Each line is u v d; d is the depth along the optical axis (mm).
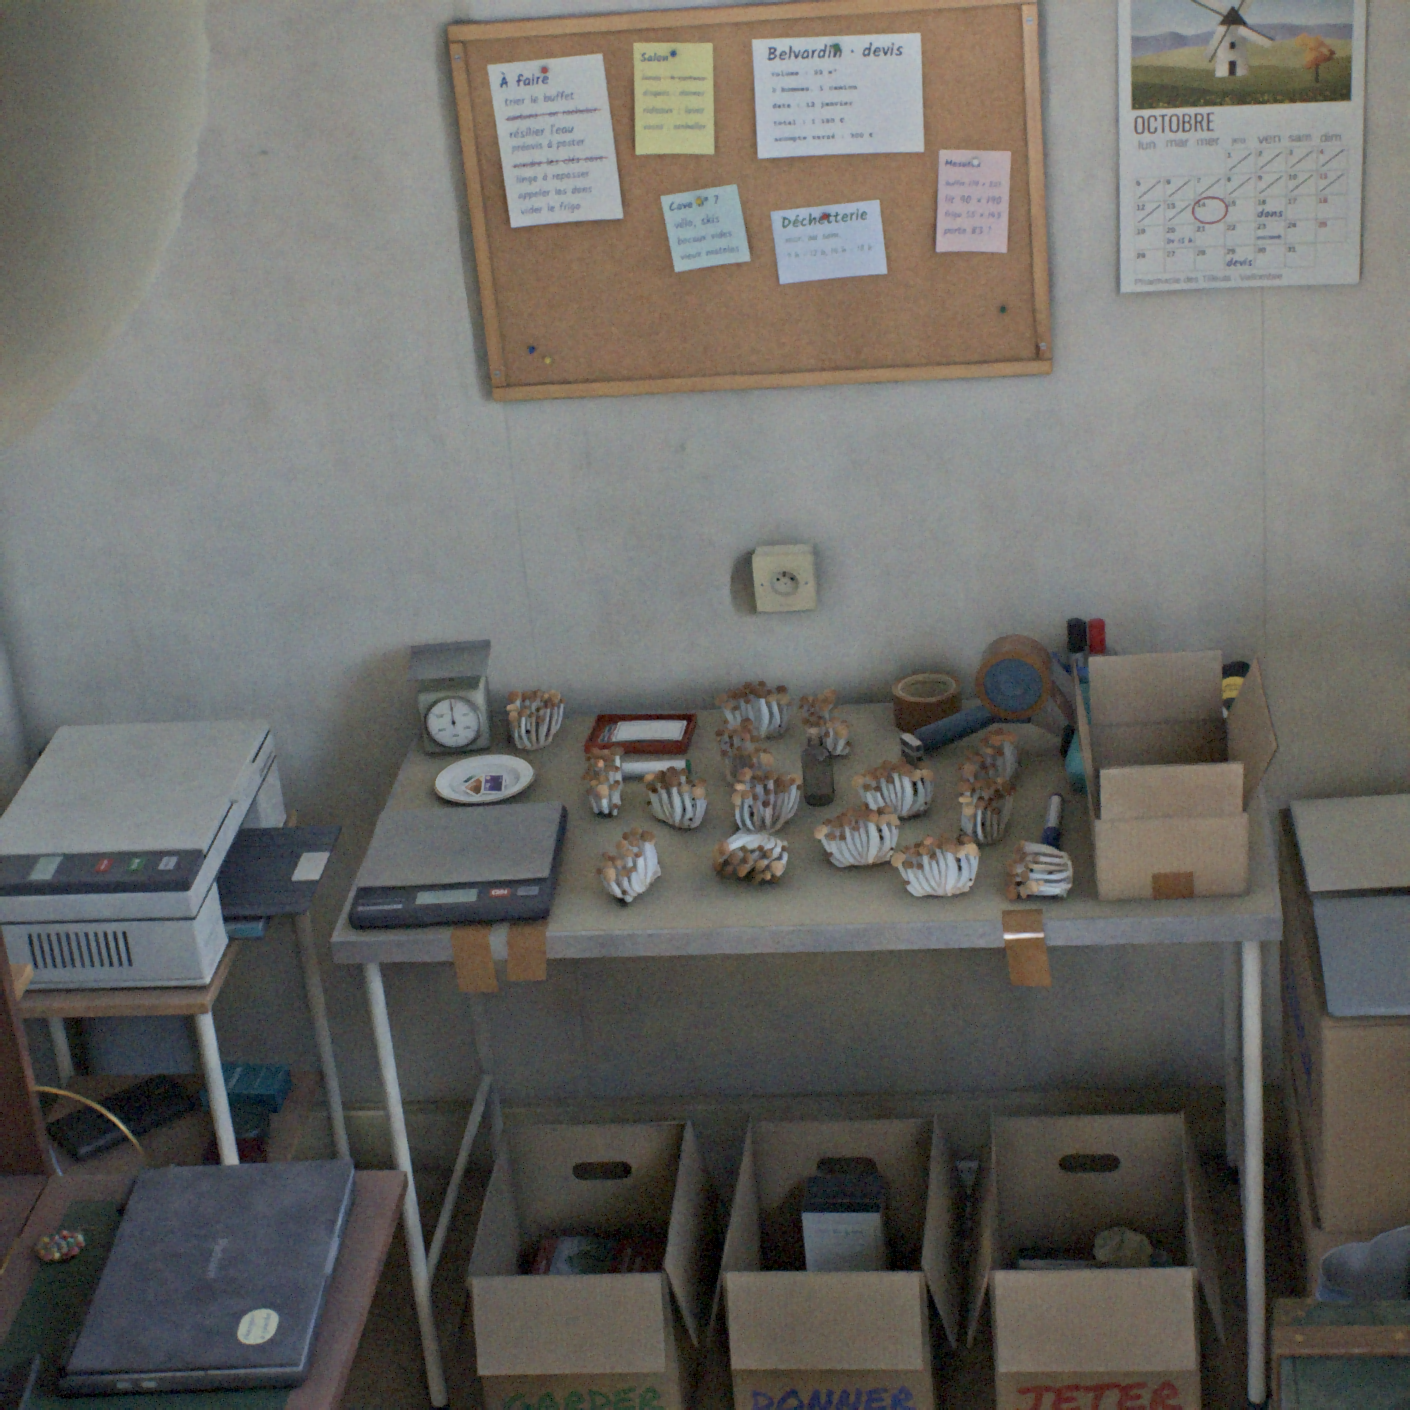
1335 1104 3653
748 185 3846
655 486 4058
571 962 4402
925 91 3769
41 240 962
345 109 3874
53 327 992
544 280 3931
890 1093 4441
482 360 4005
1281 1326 3272
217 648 4236
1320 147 3756
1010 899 3627
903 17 3732
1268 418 3926
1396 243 3806
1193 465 3965
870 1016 4388
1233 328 3877
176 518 4154
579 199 3873
